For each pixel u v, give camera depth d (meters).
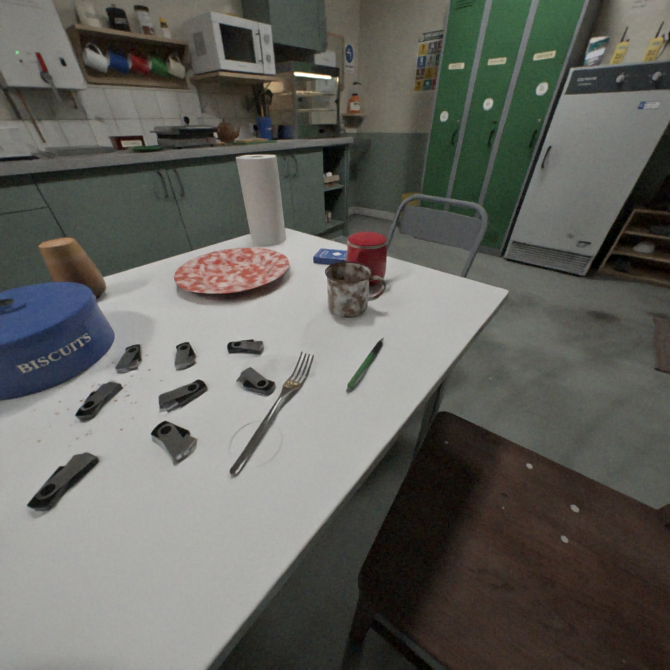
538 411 1.262
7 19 1.316
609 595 0.434
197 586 0.237
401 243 2.998
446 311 0.570
